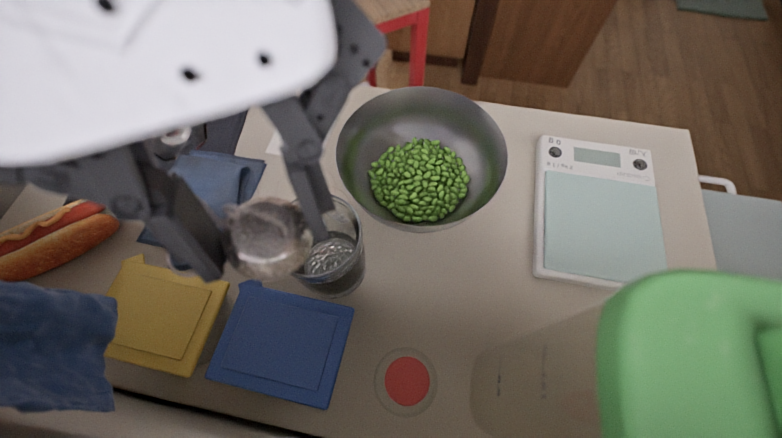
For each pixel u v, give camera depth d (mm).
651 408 98
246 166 441
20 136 82
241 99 94
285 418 324
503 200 419
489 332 354
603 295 368
